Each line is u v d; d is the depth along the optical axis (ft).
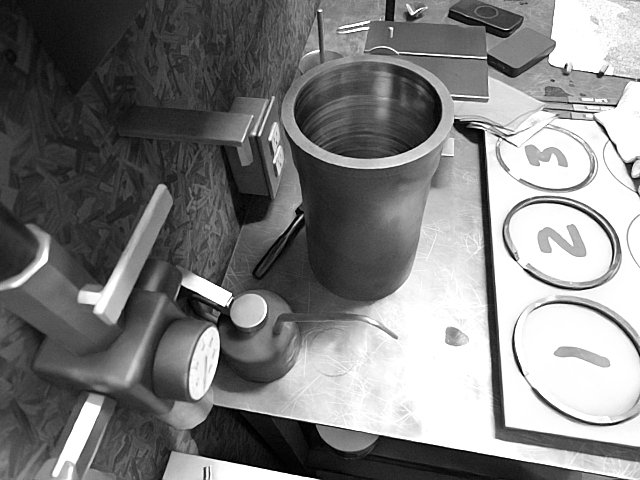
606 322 1.612
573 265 1.754
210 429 2.004
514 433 1.500
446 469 3.429
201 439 1.907
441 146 1.199
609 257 1.768
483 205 2.070
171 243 1.434
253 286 1.874
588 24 2.876
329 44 2.892
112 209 1.108
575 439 1.423
